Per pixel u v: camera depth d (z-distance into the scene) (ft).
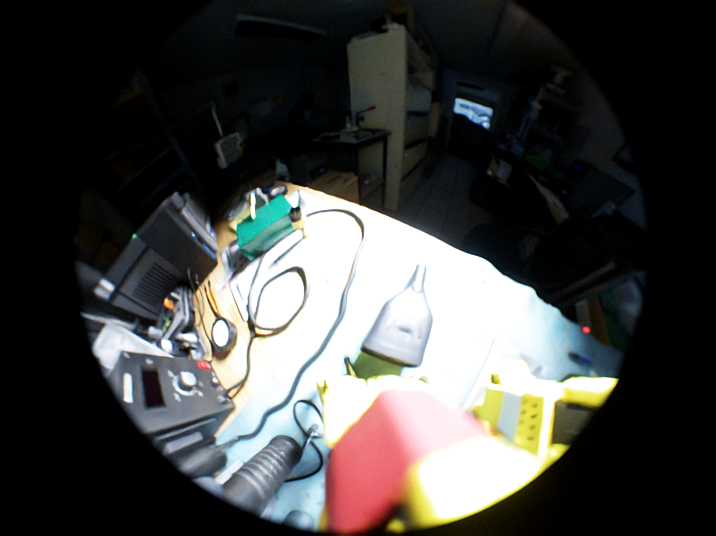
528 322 0.392
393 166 3.656
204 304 0.568
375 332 0.405
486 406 0.165
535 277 1.100
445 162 8.013
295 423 0.259
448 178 6.504
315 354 0.462
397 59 1.308
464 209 4.942
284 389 0.362
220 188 5.996
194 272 0.585
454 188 5.891
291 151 7.840
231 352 0.429
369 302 0.618
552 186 1.625
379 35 0.924
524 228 1.619
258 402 0.291
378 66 1.591
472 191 5.512
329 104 9.088
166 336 0.261
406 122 2.620
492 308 0.512
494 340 0.405
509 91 3.057
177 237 0.420
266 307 0.610
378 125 2.925
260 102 4.896
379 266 0.723
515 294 0.515
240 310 0.585
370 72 1.783
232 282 0.689
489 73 2.864
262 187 1.323
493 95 6.031
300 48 2.670
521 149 2.284
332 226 0.914
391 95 2.112
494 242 1.964
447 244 3.974
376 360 0.462
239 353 0.437
